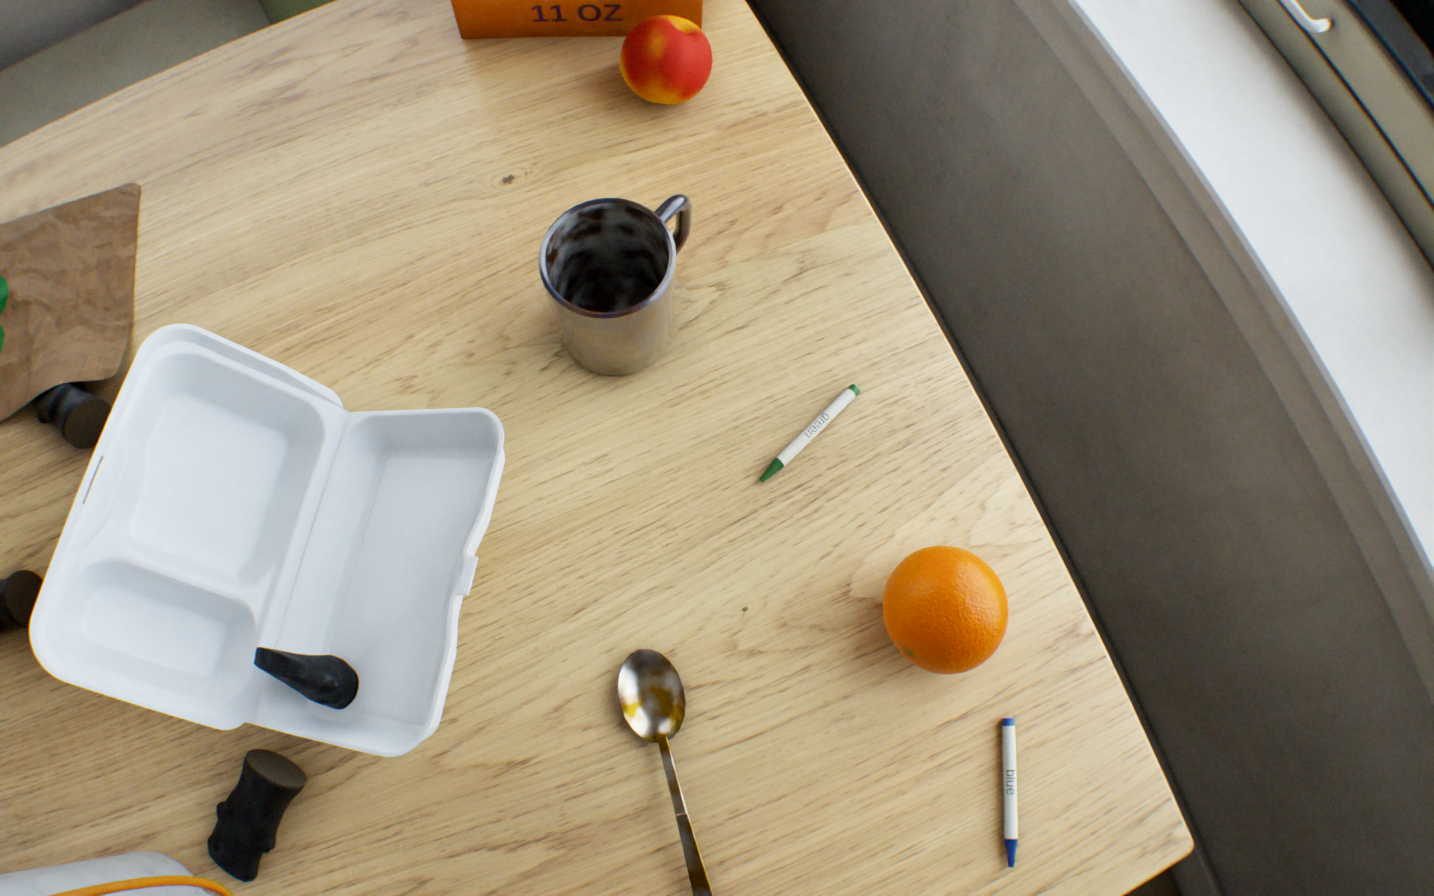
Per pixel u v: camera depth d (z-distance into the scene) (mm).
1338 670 739
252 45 701
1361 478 634
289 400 557
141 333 610
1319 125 692
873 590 553
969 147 1074
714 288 621
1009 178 1017
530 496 572
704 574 556
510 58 690
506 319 613
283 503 554
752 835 504
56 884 374
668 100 645
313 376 599
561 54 691
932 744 522
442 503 539
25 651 532
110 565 471
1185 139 680
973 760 518
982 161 1058
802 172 654
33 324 612
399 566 528
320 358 604
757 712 529
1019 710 528
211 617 520
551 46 694
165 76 692
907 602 490
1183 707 1038
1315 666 771
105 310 615
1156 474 947
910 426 589
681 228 585
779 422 589
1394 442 593
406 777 513
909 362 604
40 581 537
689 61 620
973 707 529
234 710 481
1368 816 737
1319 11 662
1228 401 789
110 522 471
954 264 1235
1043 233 994
